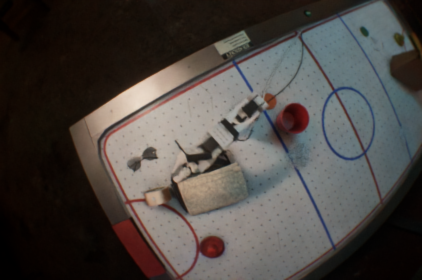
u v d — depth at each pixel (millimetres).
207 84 734
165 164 679
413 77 676
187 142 695
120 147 687
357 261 807
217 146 415
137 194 656
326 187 665
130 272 1239
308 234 629
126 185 661
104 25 1654
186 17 1662
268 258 612
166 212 646
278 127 707
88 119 682
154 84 709
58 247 1236
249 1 1706
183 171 445
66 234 1276
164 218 642
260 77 741
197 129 703
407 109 728
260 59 755
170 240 625
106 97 1520
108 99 1517
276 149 692
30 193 1328
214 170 652
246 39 746
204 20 1656
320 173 675
